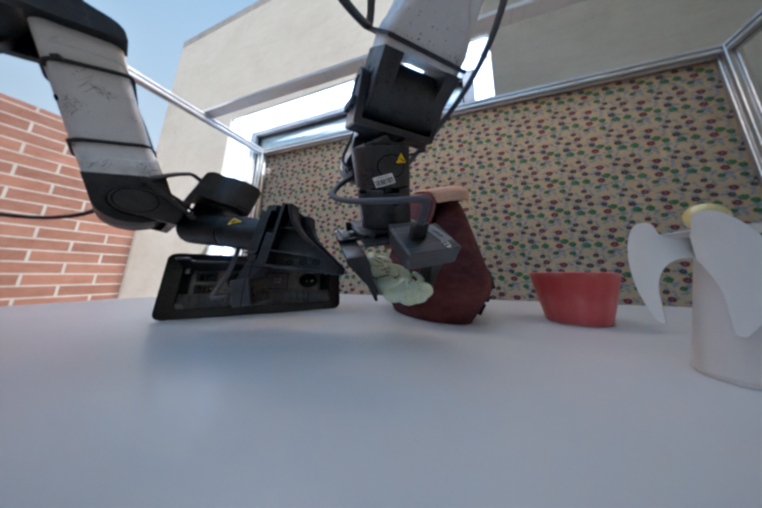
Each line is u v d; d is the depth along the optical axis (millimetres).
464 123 775
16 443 90
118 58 232
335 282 476
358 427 101
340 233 291
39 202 1229
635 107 619
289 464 81
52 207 1267
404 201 146
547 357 189
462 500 69
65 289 1289
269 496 70
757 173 511
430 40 158
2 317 343
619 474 78
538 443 92
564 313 316
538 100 709
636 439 95
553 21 839
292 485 73
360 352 199
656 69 612
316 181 938
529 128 700
